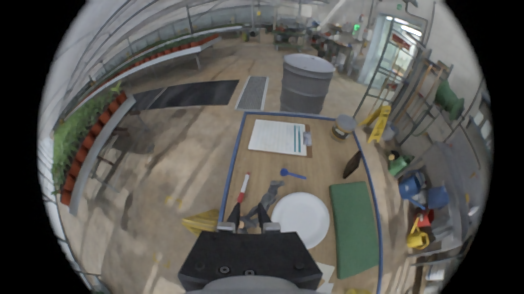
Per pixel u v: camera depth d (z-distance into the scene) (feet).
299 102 4.919
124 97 3.600
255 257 0.225
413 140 4.346
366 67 8.544
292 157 2.016
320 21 16.333
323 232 1.281
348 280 0.873
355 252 1.043
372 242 1.072
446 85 1.443
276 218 1.425
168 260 2.523
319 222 1.407
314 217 1.458
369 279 0.792
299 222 1.430
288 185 1.744
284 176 1.826
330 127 2.429
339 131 2.046
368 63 8.190
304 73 3.950
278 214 1.465
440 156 1.833
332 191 1.583
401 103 5.127
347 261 0.991
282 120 2.517
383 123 4.880
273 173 1.854
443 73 1.597
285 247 0.261
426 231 2.166
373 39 6.353
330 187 1.639
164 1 6.166
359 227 1.235
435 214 2.019
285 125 2.413
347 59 10.757
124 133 3.221
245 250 0.247
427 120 3.284
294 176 1.787
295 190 1.698
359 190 1.548
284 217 1.475
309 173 1.849
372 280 0.765
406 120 4.851
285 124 2.429
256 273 0.176
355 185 1.600
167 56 8.646
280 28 12.377
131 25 7.599
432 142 2.999
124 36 10.629
